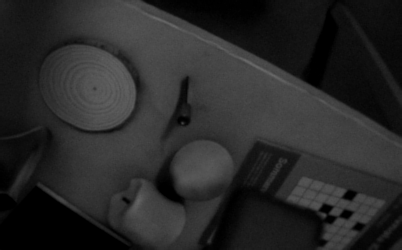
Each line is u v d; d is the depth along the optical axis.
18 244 0.615
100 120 0.428
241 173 0.457
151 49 0.380
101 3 0.356
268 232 0.083
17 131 0.469
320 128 0.410
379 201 0.461
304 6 1.059
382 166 0.431
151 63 0.389
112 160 0.476
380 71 0.702
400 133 0.579
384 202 0.461
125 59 0.382
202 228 0.534
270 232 0.083
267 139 0.428
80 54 0.381
